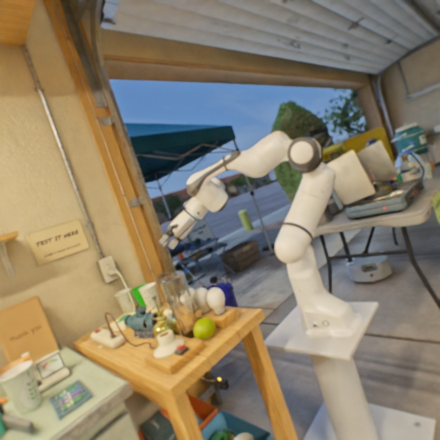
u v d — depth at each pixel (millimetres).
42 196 1339
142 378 787
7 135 1291
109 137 1592
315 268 1067
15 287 1210
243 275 3998
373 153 1985
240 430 1158
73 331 1321
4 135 1283
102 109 1595
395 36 3569
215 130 4169
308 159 929
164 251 1601
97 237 1470
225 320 898
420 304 1944
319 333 1032
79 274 1382
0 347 1143
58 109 1458
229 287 2437
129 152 1567
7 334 1055
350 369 1059
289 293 2871
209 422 1202
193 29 1871
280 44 2535
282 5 2057
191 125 4406
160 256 1682
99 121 1571
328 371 1056
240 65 2554
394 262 2729
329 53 3179
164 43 2011
